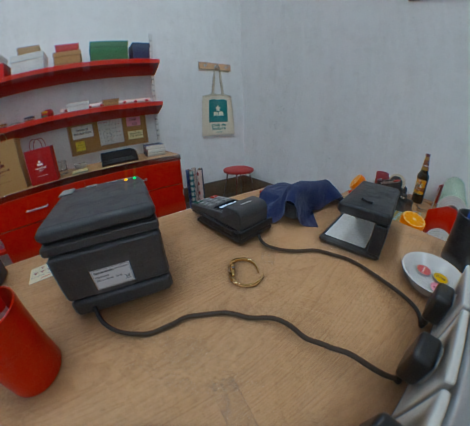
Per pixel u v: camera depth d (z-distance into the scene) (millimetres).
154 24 1312
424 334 127
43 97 1075
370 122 1145
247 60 1835
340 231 394
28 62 804
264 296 272
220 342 211
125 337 211
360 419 120
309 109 1494
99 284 220
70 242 189
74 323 218
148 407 141
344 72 1155
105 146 1496
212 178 2233
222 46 1724
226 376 175
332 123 1376
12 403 104
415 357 113
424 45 693
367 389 144
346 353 165
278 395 154
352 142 1298
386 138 1093
